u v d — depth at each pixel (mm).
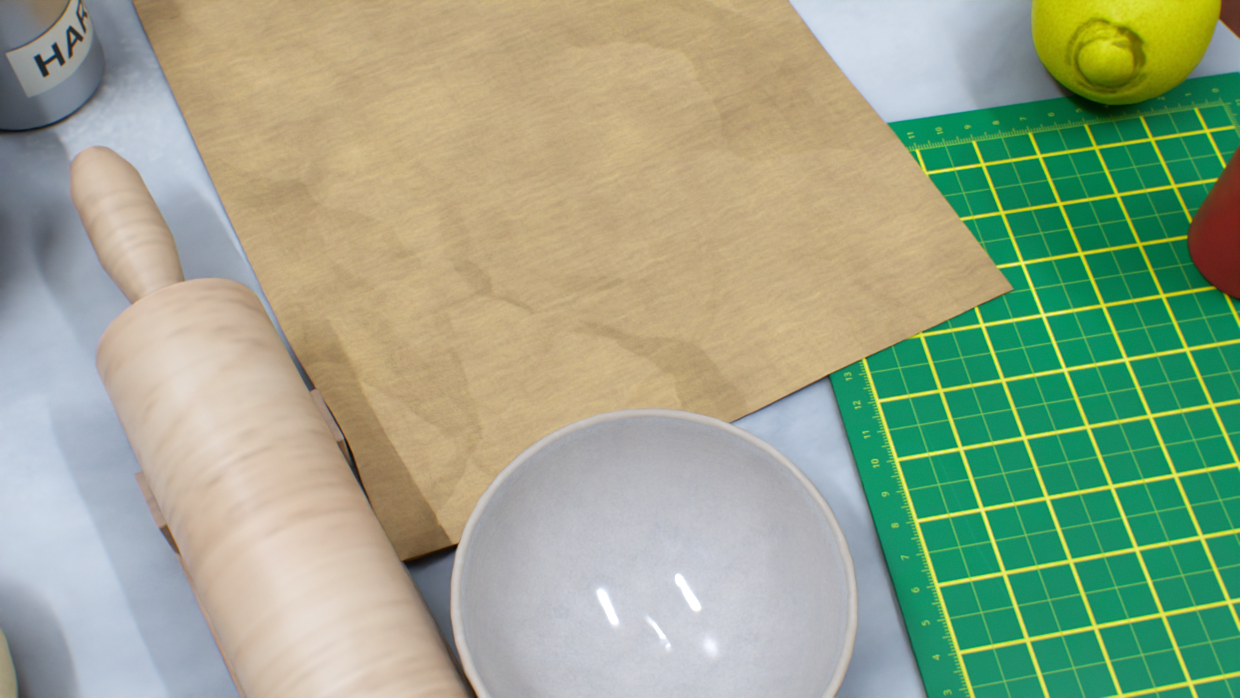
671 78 647
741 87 644
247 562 454
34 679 508
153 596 524
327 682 433
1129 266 597
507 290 590
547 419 560
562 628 506
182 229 604
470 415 561
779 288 589
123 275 530
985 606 523
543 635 500
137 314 497
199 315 497
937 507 542
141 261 529
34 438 555
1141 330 582
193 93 637
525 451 489
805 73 648
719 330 581
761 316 584
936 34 663
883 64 654
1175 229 607
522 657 489
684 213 610
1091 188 617
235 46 651
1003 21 668
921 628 518
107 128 630
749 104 638
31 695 505
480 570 482
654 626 515
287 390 493
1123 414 563
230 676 509
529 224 605
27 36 585
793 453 556
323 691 432
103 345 503
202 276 592
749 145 625
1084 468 551
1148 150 628
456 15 663
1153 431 559
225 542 459
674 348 577
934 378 570
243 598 451
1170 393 568
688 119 635
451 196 612
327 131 628
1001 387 568
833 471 553
